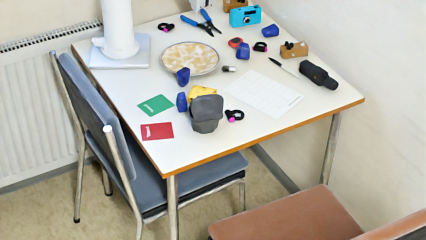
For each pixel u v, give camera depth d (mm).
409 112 1795
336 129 2004
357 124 2041
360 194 2153
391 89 1834
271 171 2677
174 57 2037
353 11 1874
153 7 2384
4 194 2544
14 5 2082
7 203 2511
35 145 2371
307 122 1833
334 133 2016
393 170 1947
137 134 1756
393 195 1987
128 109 1838
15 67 2117
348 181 2195
